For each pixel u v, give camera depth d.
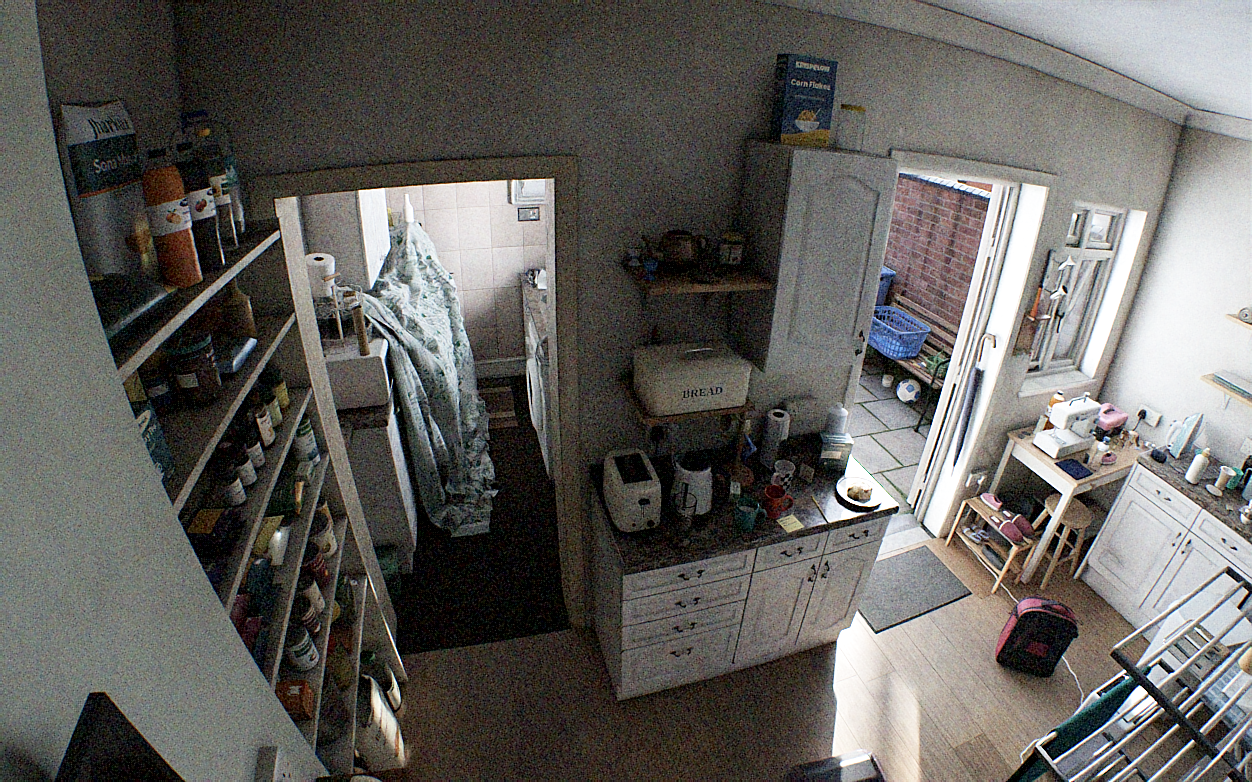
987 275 2.742
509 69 1.501
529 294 4.085
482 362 4.775
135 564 0.547
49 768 0.322
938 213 4.533
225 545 0.970
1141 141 2.395
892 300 5.277
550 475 3.667
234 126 1.313
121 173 0.827
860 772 1.834
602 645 2.499
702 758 2.088
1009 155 2.173
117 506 0.529
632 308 1.983
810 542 2.103
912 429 4.466
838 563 2.230
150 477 0.612
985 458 3.110
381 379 2.458
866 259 1.810
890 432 4.411
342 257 2.596
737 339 2.055
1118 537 2.672
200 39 1.172
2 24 0.316
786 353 1.877
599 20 1.508
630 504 1.899
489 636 2.566
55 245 0.440
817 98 1.667
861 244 1.771
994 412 2.935
